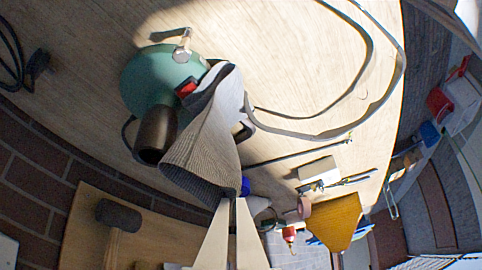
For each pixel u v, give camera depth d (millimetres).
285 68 218
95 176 386
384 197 3603
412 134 1582
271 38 190
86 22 171
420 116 1342
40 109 276
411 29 739
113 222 312
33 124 300
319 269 1582
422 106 1231
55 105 269
